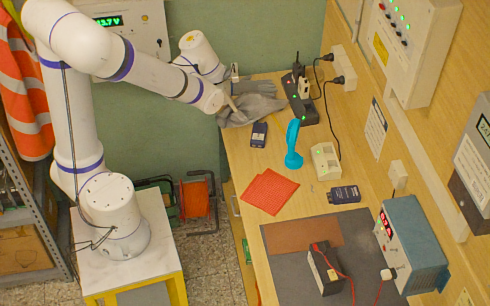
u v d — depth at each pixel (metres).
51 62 1.553
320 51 2.577
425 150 1.629
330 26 2.316
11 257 2.618
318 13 2.424
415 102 1.535
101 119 2.637
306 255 1.927
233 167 2.182
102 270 1.954
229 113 2.311
